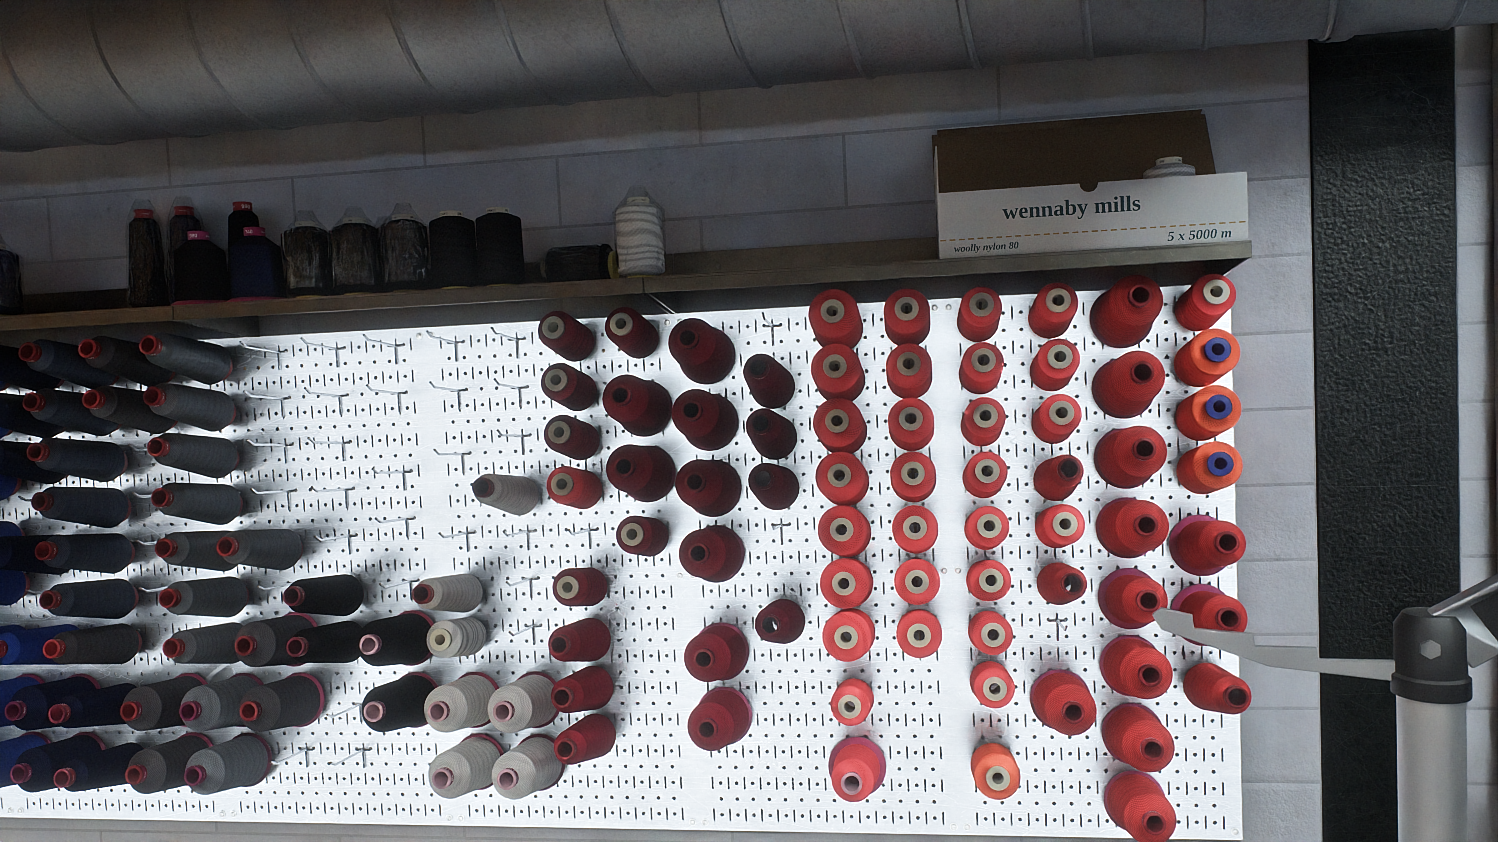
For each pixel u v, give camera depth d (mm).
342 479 1757
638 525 1565
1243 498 1573
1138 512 1452
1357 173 1523
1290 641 1574
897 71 1363
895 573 1633
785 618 1508
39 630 1748
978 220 1412
